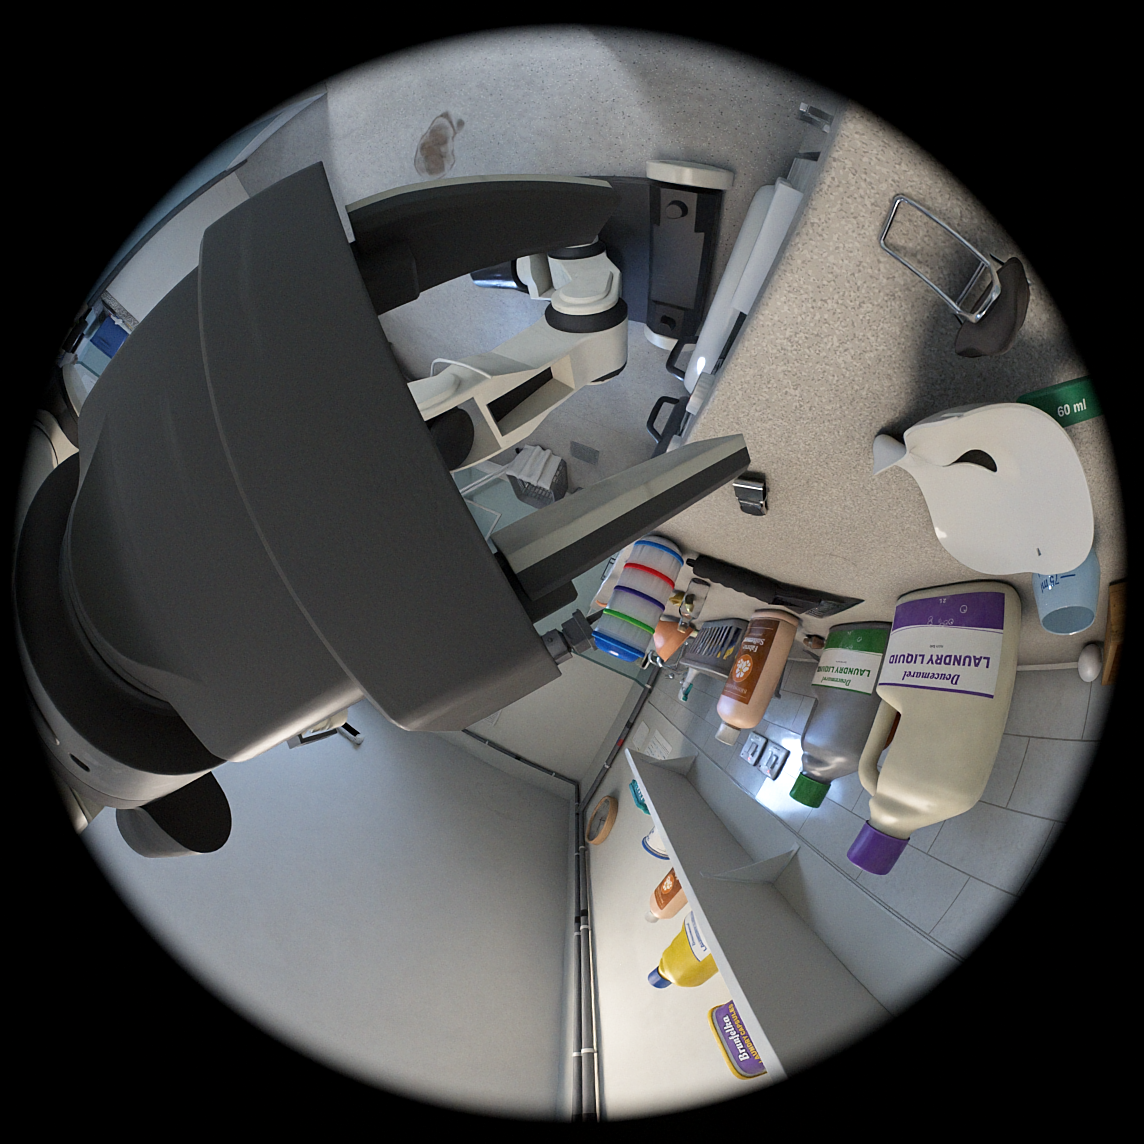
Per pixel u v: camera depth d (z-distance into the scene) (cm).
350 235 68.1
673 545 44.6
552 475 219.2
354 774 139.1
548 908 102.9
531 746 243.4
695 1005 20.2
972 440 6.1
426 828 129.7
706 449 6.0
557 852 155.8
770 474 22.2
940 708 13.5
